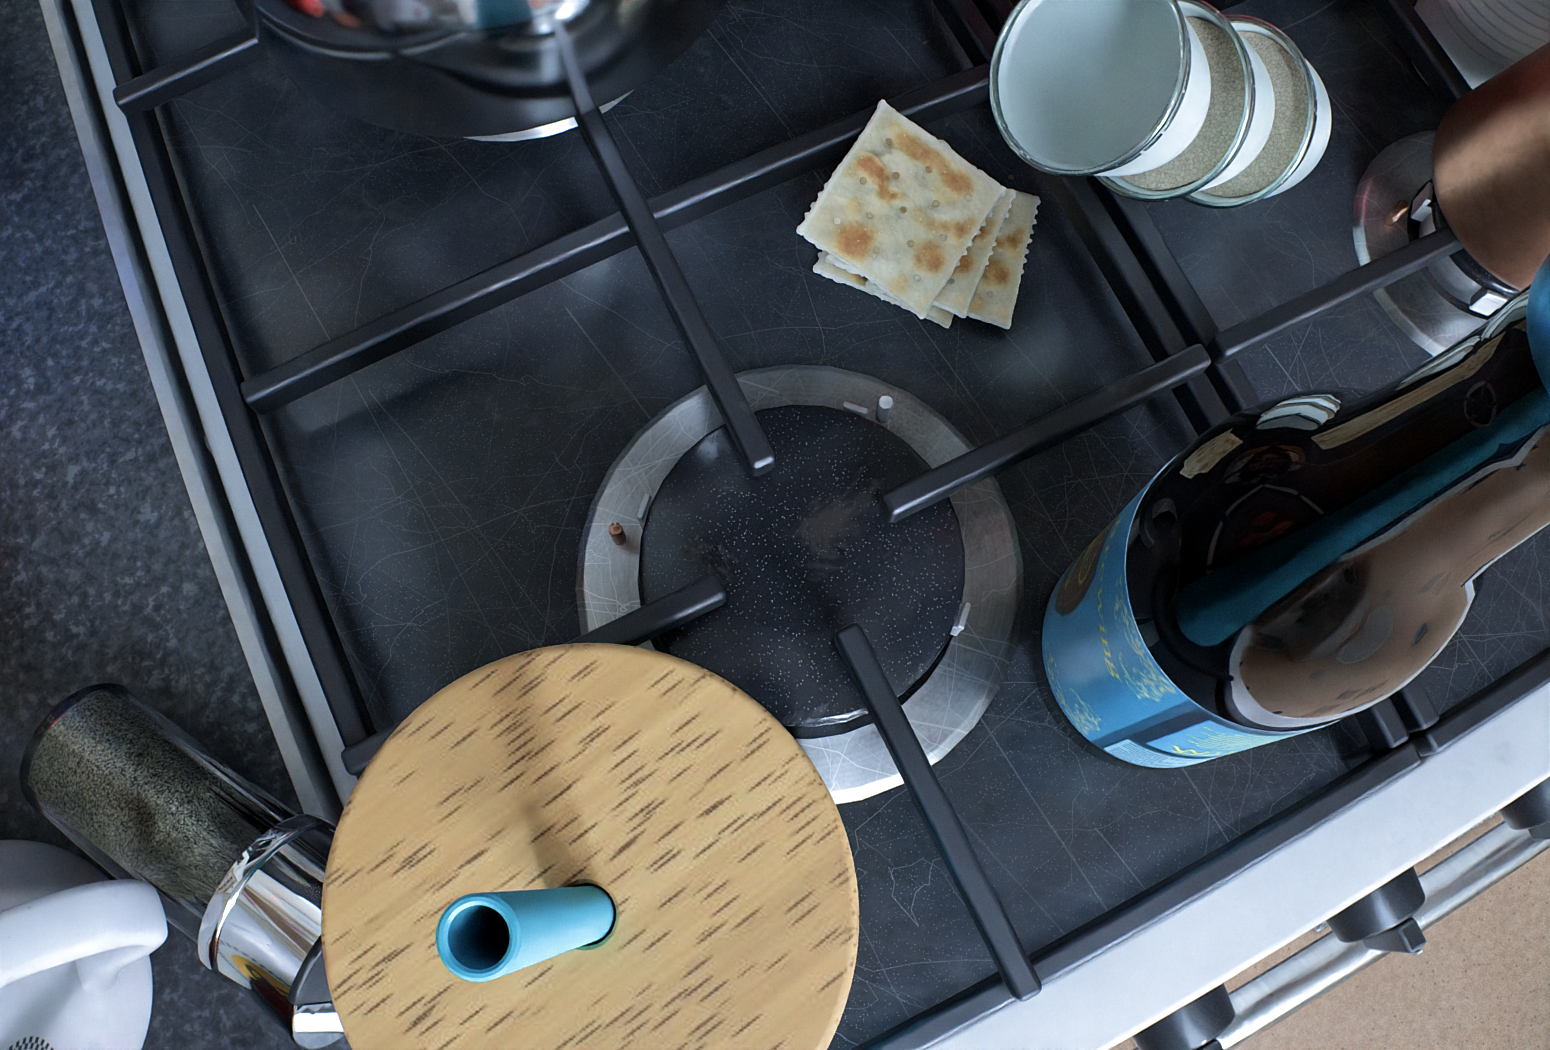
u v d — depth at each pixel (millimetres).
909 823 383
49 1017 293
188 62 398
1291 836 353
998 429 417
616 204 434
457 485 406
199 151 435
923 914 376
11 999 277
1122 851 383
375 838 181
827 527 380
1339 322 433
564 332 421
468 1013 175
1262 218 442
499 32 338
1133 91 385
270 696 370
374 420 410
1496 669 402
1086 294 431
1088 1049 361
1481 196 380
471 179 435
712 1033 176
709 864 182
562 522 404
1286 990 518
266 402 381
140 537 382
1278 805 388
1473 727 363
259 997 297
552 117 381
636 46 370
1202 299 433
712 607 362
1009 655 397
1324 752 393
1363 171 450
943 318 423
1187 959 368
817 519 381
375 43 338
